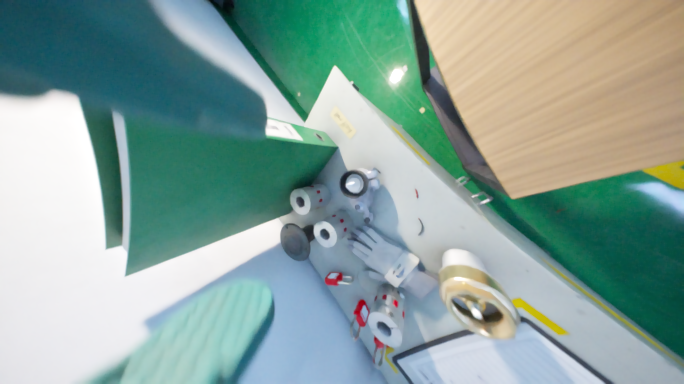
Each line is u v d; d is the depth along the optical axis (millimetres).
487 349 348
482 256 313
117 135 182
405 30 1036
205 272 403
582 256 934
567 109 340
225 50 1199
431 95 916
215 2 1569
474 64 374
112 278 341
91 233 361
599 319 279
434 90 897
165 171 186
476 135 391
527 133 361
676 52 305
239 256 458
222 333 52
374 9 1092
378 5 1079
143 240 247
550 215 935
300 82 1442
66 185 387
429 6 392
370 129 353
